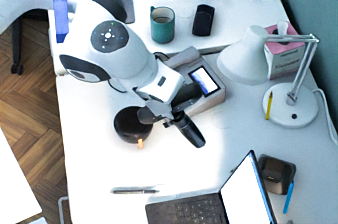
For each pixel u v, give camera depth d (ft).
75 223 6.132
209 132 6.754
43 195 9.061
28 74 10.366
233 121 6.838
